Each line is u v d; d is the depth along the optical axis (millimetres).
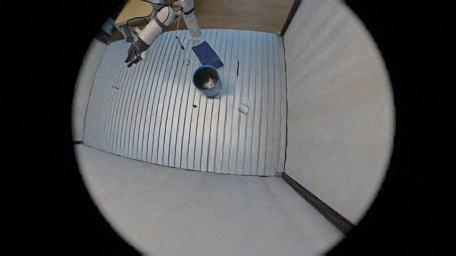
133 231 179
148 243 161
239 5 1691
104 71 772
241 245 198
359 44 217
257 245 199
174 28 1627
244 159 686
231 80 744
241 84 753
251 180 597
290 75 690
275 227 255
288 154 655
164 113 717
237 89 736
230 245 197
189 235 214
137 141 694
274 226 259
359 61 229
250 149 688
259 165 675
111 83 754
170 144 703
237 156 694
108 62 784
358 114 242
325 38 357
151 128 705
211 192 442
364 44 202
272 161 678
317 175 385
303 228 244
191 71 755
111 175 389
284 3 1715
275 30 1610
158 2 327
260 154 684
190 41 789
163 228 215
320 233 210
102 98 737
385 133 165
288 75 720
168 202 329
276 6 1697
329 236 192
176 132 701
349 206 218
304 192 400
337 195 270
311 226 243
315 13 385
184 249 172
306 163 471
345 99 288
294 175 549
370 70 201
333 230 209
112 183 341
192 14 592
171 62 766
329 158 338
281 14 1666
